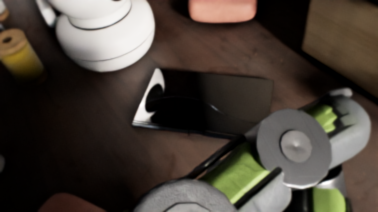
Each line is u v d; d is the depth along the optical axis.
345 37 0.225
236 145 0.080
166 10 0.335
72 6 0.237
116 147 0.237
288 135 0.073
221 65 0.278
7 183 0.228
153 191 0.062
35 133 0.253
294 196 0.085
